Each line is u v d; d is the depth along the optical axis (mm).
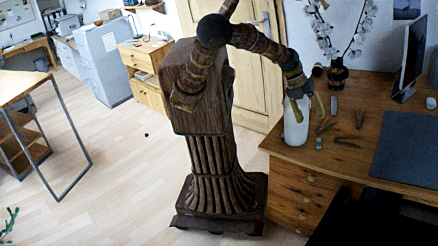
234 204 975
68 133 2535
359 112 743
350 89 904
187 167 1658
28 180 1827
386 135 548
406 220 292
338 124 754
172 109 945
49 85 4114
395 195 539
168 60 971
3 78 1949
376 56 920
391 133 539
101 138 2327
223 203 1014
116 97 2892
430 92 550
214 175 981
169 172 1658
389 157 460
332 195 603
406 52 594
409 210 487
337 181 587
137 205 1401
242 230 892
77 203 1505
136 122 2473
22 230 1241
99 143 2249
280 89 1496
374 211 401
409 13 726
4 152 1946
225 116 887
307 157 685
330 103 894
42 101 3521
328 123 790
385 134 555
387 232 299
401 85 617
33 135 2190
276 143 828
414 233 236
